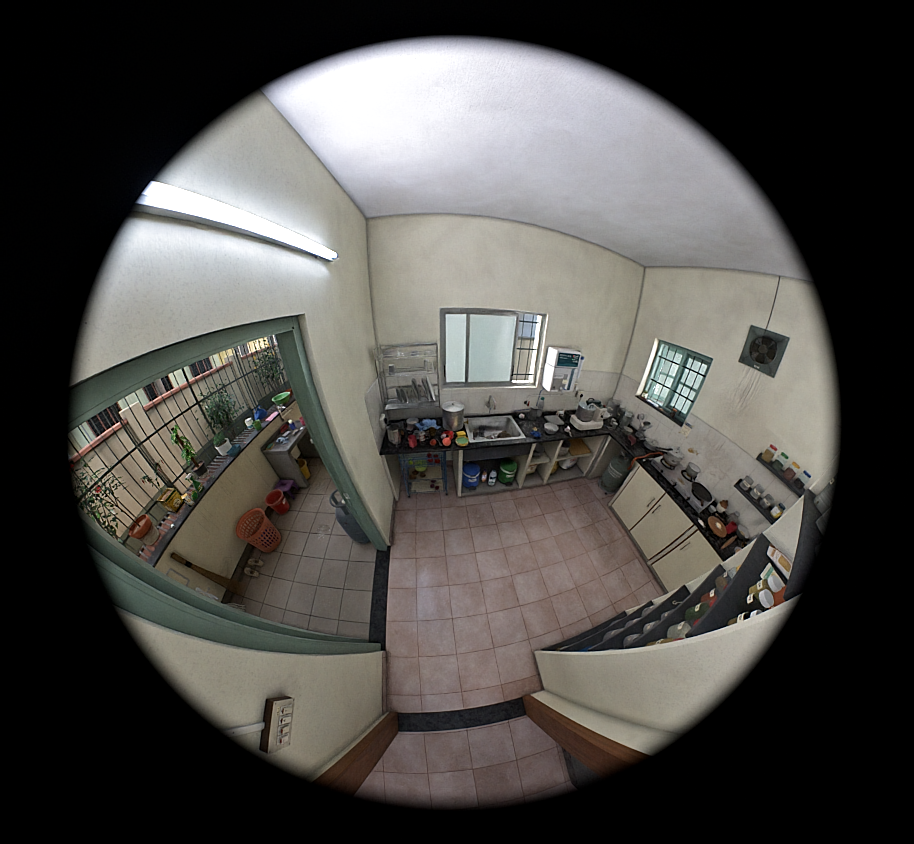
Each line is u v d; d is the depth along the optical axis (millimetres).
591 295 1766
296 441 2214
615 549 1609
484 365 2198
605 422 2337
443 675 848
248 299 366
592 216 936
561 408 2578
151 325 117
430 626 1186
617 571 1400
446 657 971
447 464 2874
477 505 2299
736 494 804
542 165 547
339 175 574
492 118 295
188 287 175
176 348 196
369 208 1032
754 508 601
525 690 707
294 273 552
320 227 633
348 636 1026
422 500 2359
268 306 457
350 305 1173
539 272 1628
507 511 2210
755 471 648
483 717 564
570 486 2469
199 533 881
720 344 928
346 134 310
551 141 366
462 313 1883
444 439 1928
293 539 1708
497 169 645
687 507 1073
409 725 501
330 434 1014
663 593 1044
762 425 606
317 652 438
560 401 2512
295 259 534
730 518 779
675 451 1339
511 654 966
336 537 1832
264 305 438
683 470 1298
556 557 1667
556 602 1286
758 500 553
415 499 2368
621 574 1361
